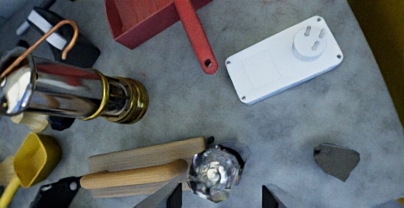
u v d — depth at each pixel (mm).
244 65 290
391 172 257
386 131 261
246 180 313
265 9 317
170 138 353
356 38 277
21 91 183
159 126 360
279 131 303
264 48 283
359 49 276
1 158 495
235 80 292
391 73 390
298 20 302
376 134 265
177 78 355
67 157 420
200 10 348
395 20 313
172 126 353
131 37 349
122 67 389
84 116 273
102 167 316
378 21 367
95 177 261
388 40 359
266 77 280
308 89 294
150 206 86
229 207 319
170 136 353
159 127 360
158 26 351
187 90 348
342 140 278
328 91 286
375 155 264
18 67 184
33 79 187
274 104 307
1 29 528
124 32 333
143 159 296
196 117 341
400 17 297
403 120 401
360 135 271
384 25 352
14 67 184
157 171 234
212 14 342
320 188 283
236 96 324
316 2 295
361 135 271
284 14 308
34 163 445
